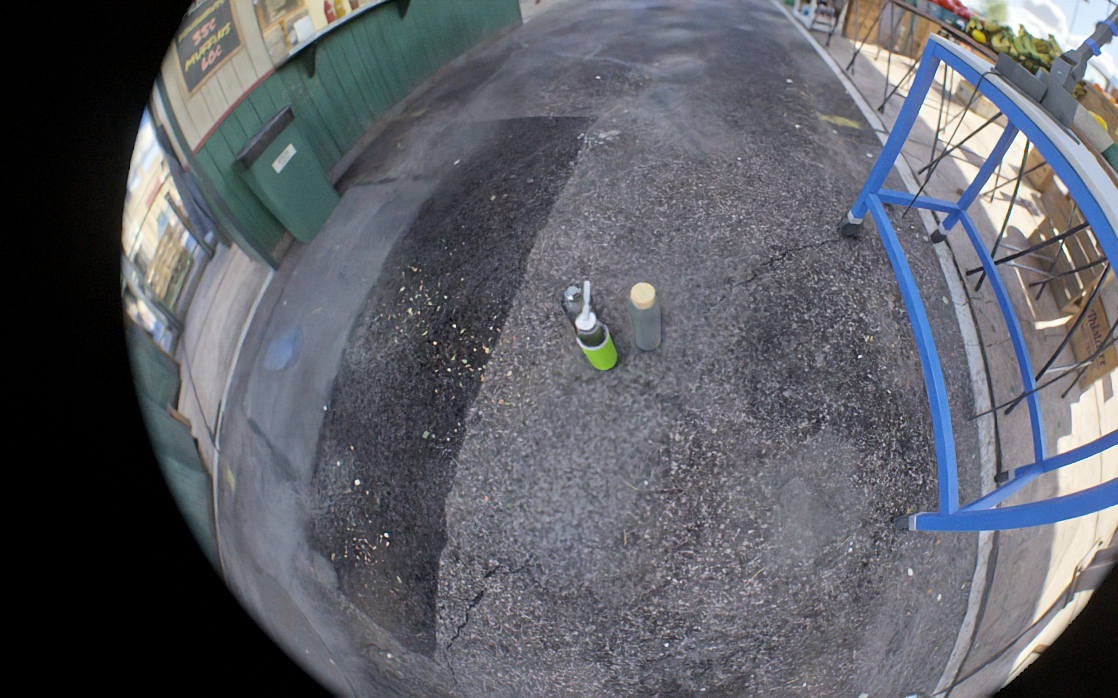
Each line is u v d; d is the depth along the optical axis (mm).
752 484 614
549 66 1938
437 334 817
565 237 1020
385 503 511
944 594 327
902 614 333
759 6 3469
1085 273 619
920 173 1253
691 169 1210
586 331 609
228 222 608
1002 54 299
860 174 1232
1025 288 880
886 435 648
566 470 633
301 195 928
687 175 1189
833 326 836
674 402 732
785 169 1224
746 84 1699
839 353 789
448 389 726
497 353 794
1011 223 1118
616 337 828
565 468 636
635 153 1272
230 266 976
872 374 748
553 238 1018
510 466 628
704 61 1913
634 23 2599
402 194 1195
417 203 1150
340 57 1061
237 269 958
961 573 350
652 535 552
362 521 456
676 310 873
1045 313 797
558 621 407
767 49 2163
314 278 924
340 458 550
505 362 780
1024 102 262
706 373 772
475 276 935
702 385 755
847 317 850
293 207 887
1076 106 215
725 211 1082
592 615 426
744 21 2757
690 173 1196
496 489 591
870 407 697
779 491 600
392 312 851
